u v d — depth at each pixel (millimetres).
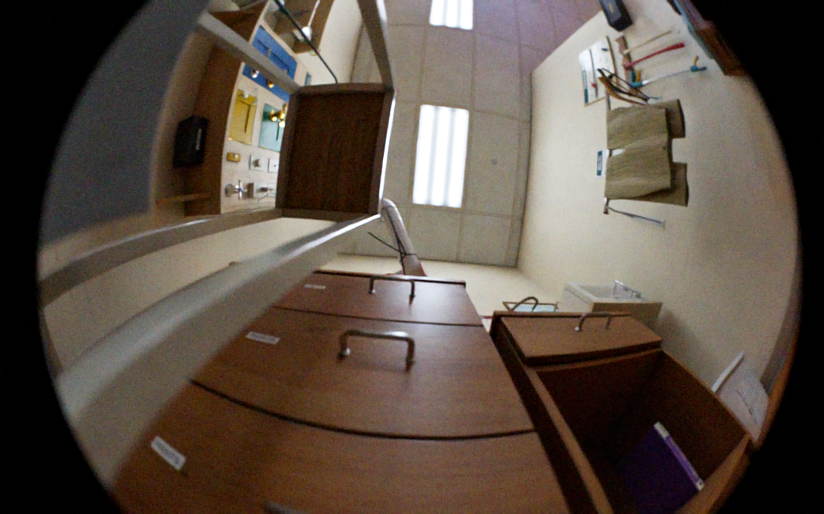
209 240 760
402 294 552
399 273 968
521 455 172
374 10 193
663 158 528
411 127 2320
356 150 573
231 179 719
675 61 313
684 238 634
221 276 108
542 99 1945
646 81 594
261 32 506
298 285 538
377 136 564
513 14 1750
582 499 125
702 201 490
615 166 848
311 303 457
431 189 2524
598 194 1328
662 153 524
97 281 196
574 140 1536
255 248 1139
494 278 2293
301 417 198
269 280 139
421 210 2594
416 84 2160
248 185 843
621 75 797
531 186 2412
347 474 147
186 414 139
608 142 866
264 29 507
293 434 175
